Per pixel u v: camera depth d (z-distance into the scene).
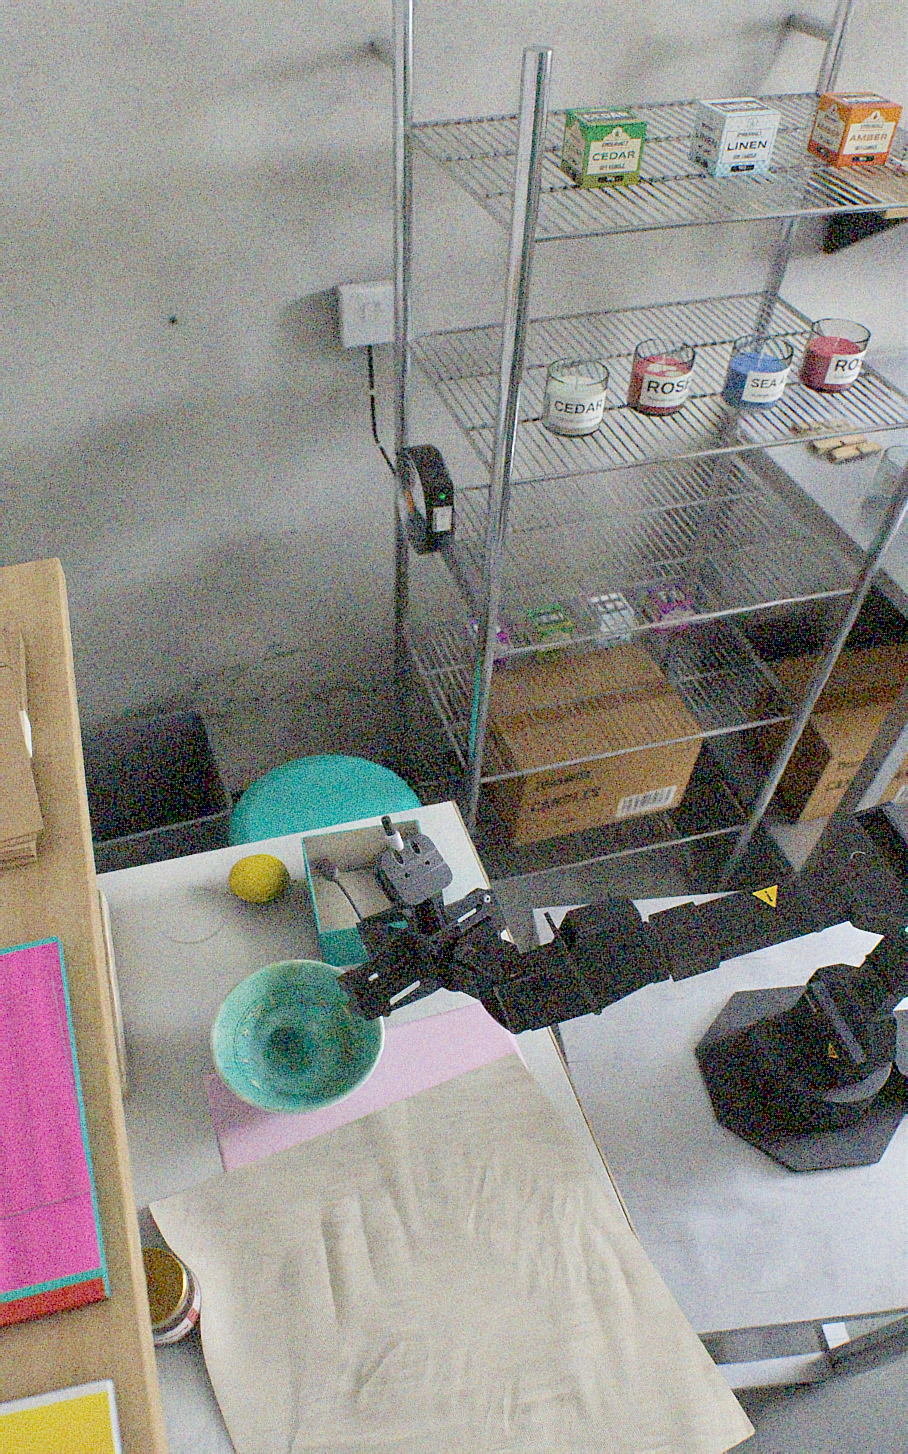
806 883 0.688
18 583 0.737
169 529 1.642
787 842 1.930
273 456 1.581
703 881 2.138
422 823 1.148
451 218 1.348
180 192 1.240
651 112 1.166
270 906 1.081
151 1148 0.910
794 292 1.560
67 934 0.534
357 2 1.116
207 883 1.103
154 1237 0.857
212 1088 0.946
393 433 1.600
